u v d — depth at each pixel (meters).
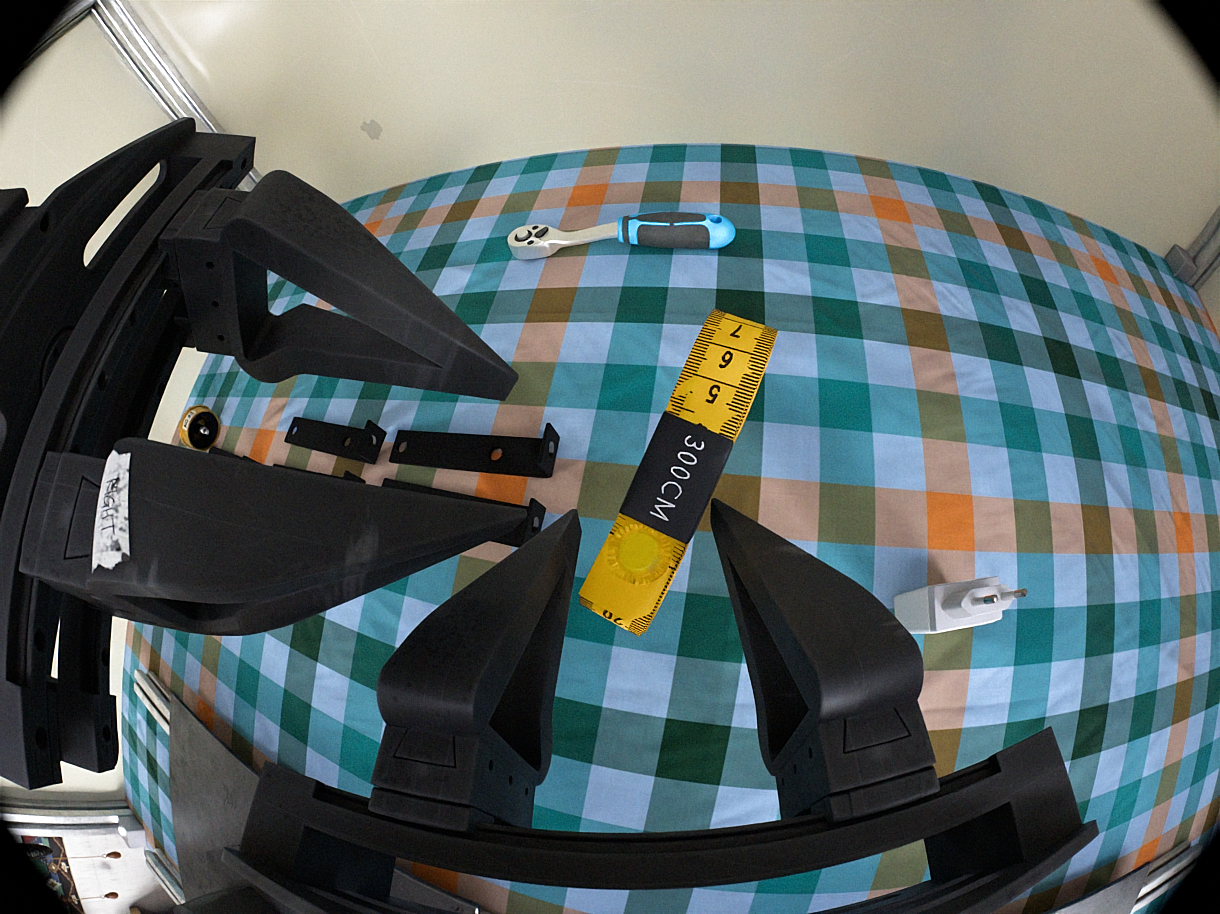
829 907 0.159
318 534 0.055
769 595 0.082
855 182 0.362
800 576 0.085
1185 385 0.201
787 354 0.304
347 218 0.078
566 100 0.391
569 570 0.124
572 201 0.414
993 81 0.225
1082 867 0.098
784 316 0.316
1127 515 0.195
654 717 0.234
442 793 0.055
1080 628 0.183
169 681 0.302
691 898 0.182
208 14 0.190
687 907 0.179
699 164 0.405
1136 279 0.255
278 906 0.160
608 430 0.308
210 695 0.287
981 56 0.208
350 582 0.074
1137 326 0.239
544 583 0.102
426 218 0.461
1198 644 0.124
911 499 0.249
